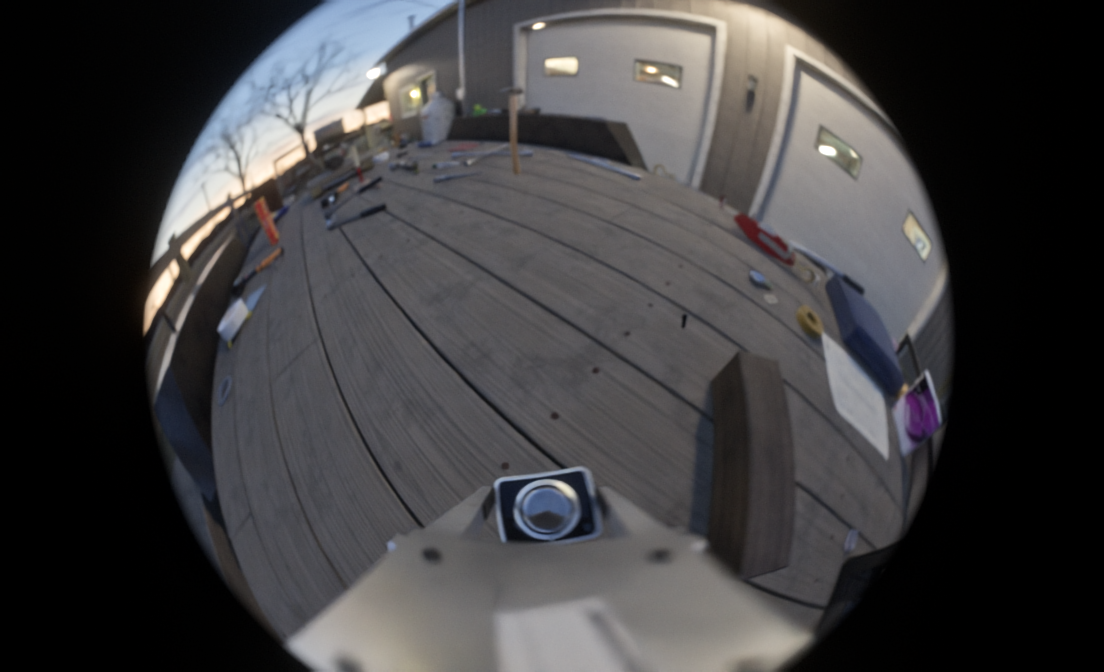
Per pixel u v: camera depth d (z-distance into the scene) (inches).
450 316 17.66
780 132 49.91
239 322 15.78
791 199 69.45
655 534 2.68
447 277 20.33
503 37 84.33
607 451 12.30
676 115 83.04
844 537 5.08
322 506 8.72
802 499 8.78
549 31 74.41
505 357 15.69
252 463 8.43
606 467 11.78
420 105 172.41
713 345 16.52
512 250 22.64
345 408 12.90
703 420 13.13
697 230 27.60
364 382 14.09
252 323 17.26
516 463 11.85
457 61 114.00
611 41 66.51
